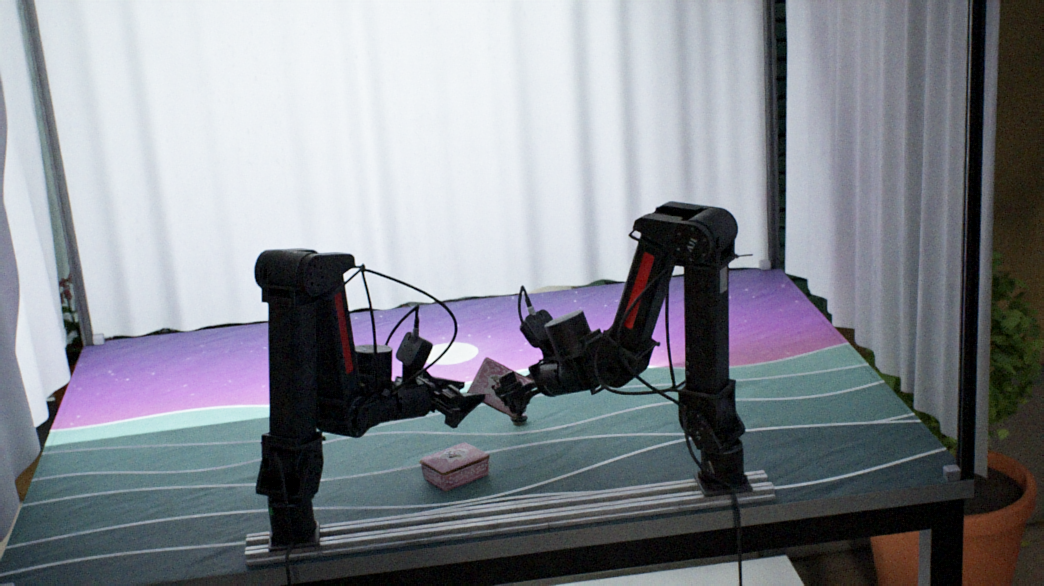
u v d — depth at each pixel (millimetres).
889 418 2460
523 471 2377
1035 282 3678
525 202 3096
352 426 2229
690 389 2188
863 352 3666
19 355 2625
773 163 3102
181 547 2226
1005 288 3220
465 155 3055
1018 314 3219
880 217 2546
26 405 2528
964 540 3269
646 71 3045
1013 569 3394
